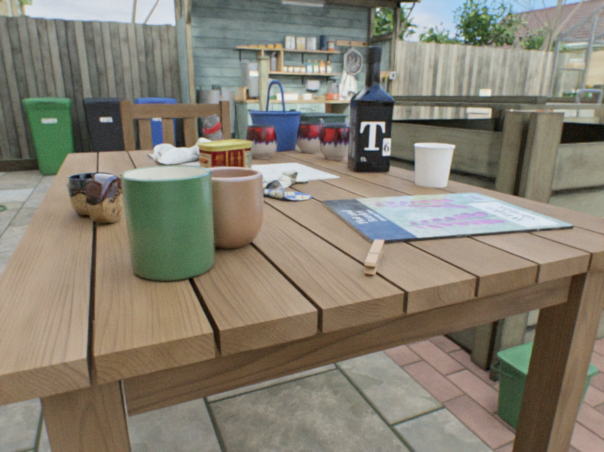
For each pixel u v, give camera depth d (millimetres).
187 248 394
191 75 5193
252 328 328
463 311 507
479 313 520
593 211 1436
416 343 1652
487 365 1478
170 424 1236
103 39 5413
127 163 1111
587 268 489
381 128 958
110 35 5427
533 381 655
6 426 1221
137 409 373
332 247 494
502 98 1463
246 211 462
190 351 312
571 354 599
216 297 370
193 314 340
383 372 1476
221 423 1242
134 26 5500
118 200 580
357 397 1354
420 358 1558
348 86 6662
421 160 825
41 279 404
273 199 725
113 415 347
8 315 336
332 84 6354
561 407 628
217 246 480
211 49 5883
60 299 364
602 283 582
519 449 694
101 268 430
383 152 975
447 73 7638
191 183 381
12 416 1260
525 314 1393
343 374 1473
